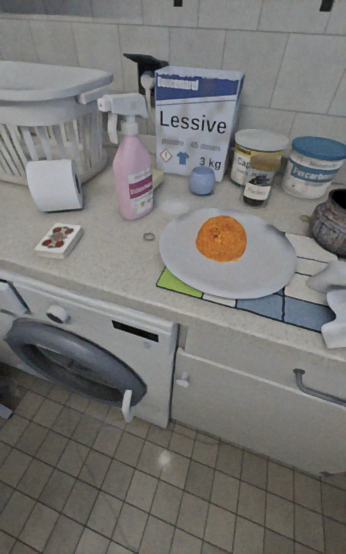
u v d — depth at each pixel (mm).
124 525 843
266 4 549
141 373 643
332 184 707
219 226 434
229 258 444
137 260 462
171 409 898
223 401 671
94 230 523
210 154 650
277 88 642
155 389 698
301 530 848
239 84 532
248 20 575
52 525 838
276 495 908
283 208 608
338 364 345
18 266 456
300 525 856
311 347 348
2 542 808
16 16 721
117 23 657
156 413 890
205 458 979
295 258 437
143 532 833
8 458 960
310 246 499
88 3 648
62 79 695
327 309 391
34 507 867
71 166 510
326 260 471
